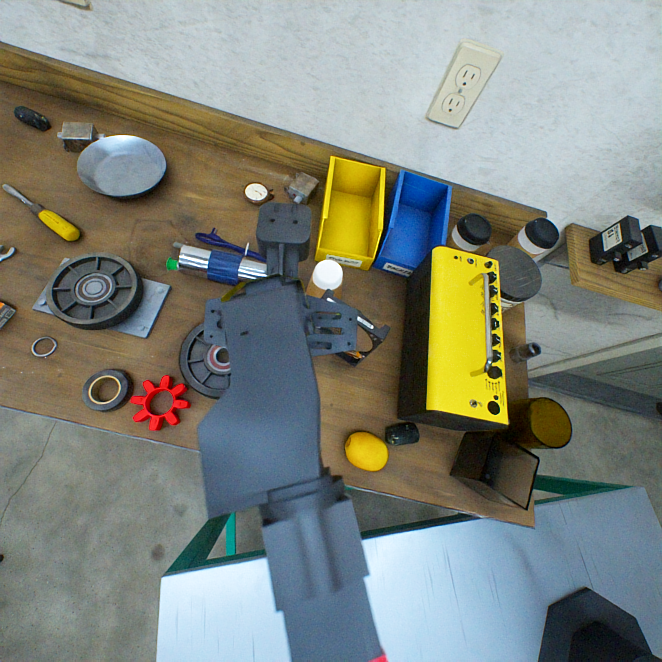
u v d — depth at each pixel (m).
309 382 0.153
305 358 0.157
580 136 0.498
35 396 0.427
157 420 0.423
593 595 0.498
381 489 0.458
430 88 0.482
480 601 0.477
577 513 0.550
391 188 0.642
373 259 0.555
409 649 0.442
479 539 0.508
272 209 0.264
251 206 0.600
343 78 0.495
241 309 0.170
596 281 0.598
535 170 0.565
